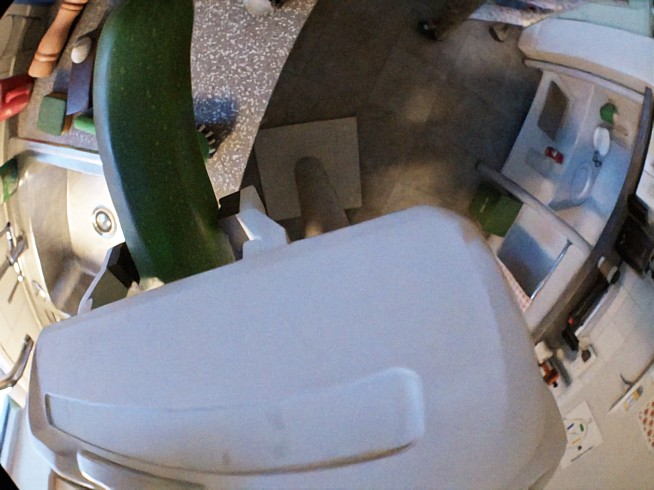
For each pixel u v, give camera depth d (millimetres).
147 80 52
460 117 1266
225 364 52
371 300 57
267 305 60
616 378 615
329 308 57
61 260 434
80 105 197
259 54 271
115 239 512
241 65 274
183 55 59
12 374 98
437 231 65
